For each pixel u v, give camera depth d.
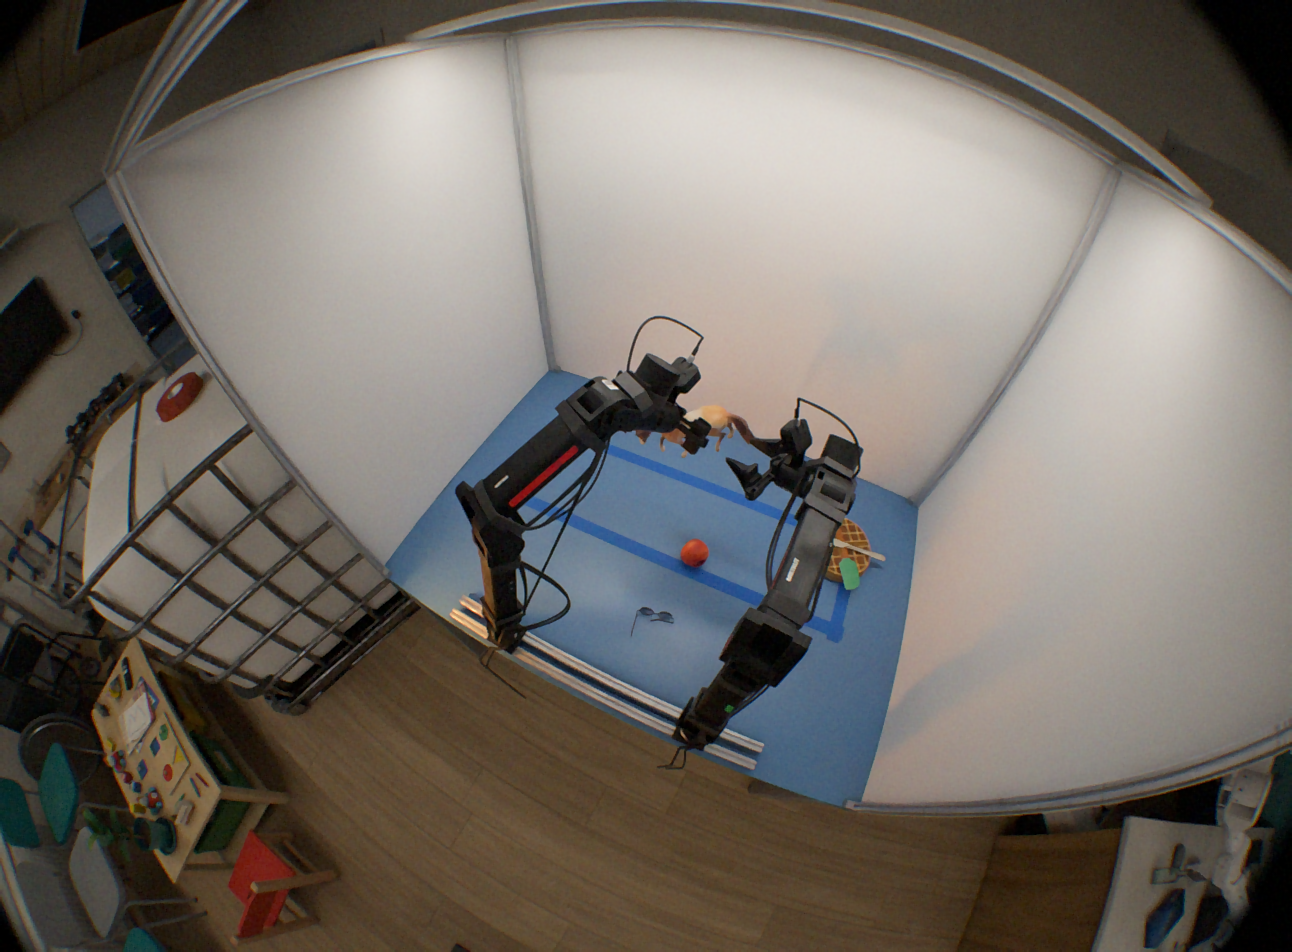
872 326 0.848
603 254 1.046
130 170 0.224
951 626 0.700
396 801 1.299
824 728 0.802
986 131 0.426
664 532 1.098
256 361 0.554
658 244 0.957
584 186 0.911
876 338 0.863
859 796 0.705
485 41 0.604
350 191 0.571
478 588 1.012
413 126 0.604
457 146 0.721
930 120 0.473
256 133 0.365
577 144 0.827
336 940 0.894
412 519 1.099
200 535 0.819
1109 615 0.300
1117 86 0.349
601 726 1.513
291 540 1.099
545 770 1.412
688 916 1.074
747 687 0.544
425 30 0.446
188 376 0.953
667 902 1.111
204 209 0.358
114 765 0.776
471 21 0.422
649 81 0.651
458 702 1.554
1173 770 0.117
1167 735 0.149
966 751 0.473
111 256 2.790
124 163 0.205
